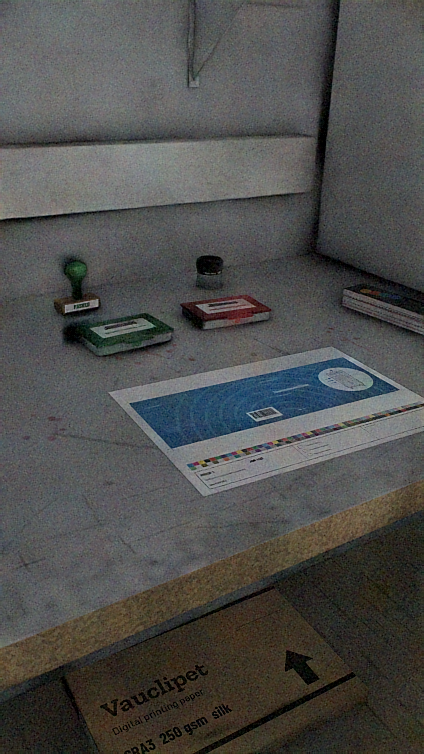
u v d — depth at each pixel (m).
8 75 0.979
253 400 0.766
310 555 0.585
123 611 0.489
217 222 1.265
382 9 1.082
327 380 0.820
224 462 0.648
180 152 1.115
